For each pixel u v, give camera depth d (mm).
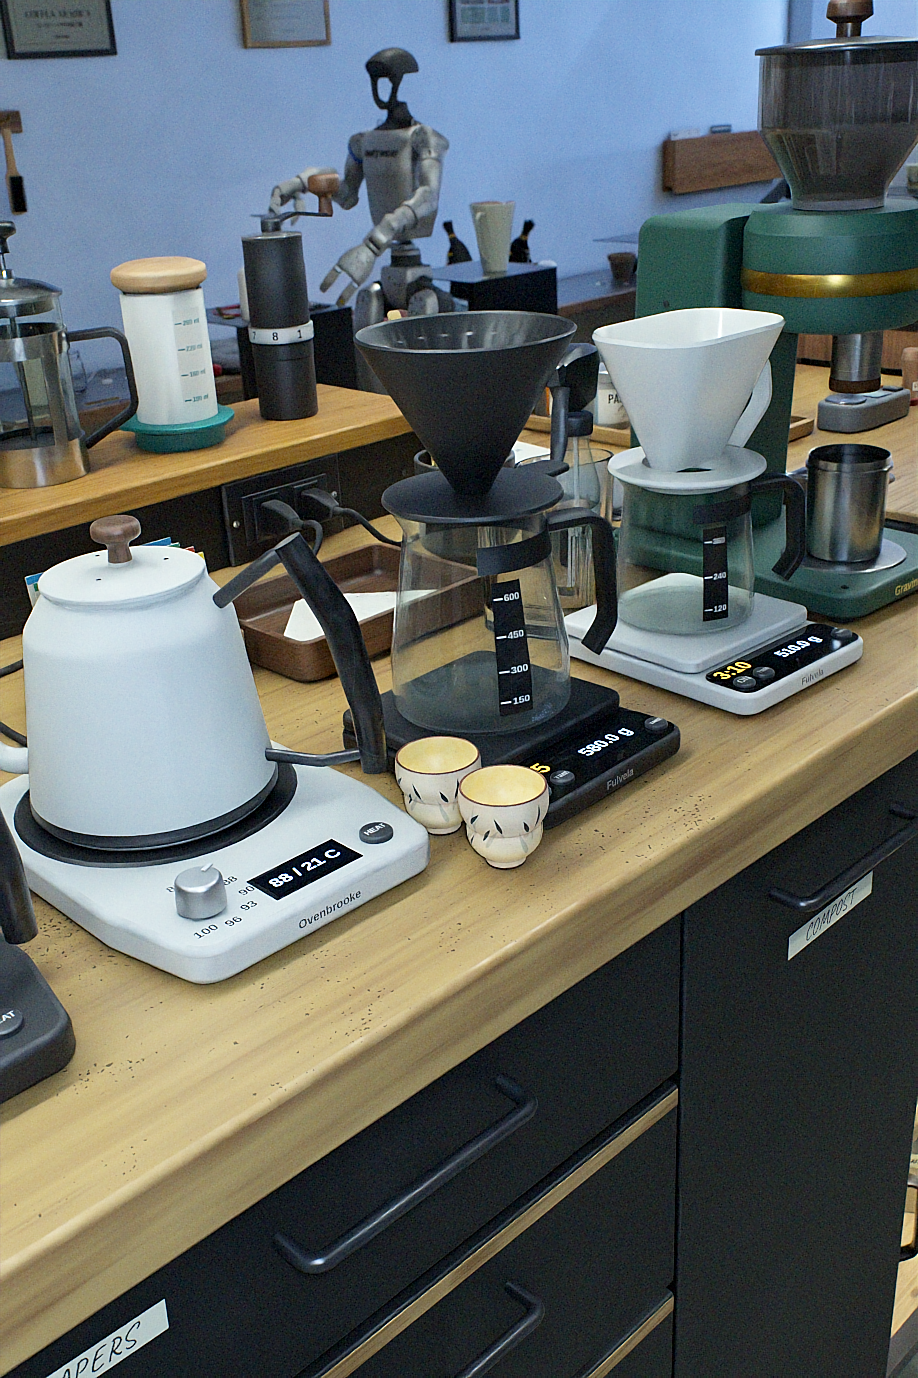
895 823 938
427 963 615
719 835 724
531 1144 726
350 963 618
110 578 658
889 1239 1150
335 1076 560
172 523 1081
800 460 1335
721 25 5926
